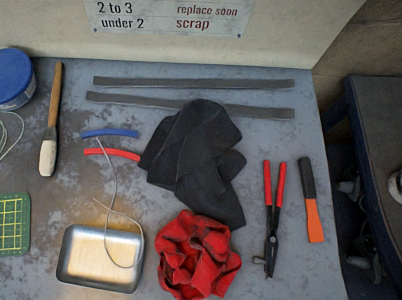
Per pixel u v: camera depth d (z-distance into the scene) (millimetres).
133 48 684
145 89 698
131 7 565
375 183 598
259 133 647
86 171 618
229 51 672
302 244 551
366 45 637
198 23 593
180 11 566
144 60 724
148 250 554
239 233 563
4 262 546
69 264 537
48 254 553
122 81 700
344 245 962
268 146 634
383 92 686
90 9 575
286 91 689
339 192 1037
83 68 725
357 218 997
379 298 904
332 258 538
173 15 577
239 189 598
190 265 528
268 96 685
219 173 603
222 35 621
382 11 551
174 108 667
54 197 597
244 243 556
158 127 643
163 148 611
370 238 879
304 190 583
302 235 558
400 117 658
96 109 678
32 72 654
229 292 521
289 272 531
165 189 600
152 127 657
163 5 555
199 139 617
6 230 568
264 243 555
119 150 623
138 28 618
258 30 601
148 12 574
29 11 588
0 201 592
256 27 593
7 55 670
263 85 689
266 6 538
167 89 697
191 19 584
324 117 869
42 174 595
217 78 707
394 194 576
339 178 1058
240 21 579
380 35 607
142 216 579
